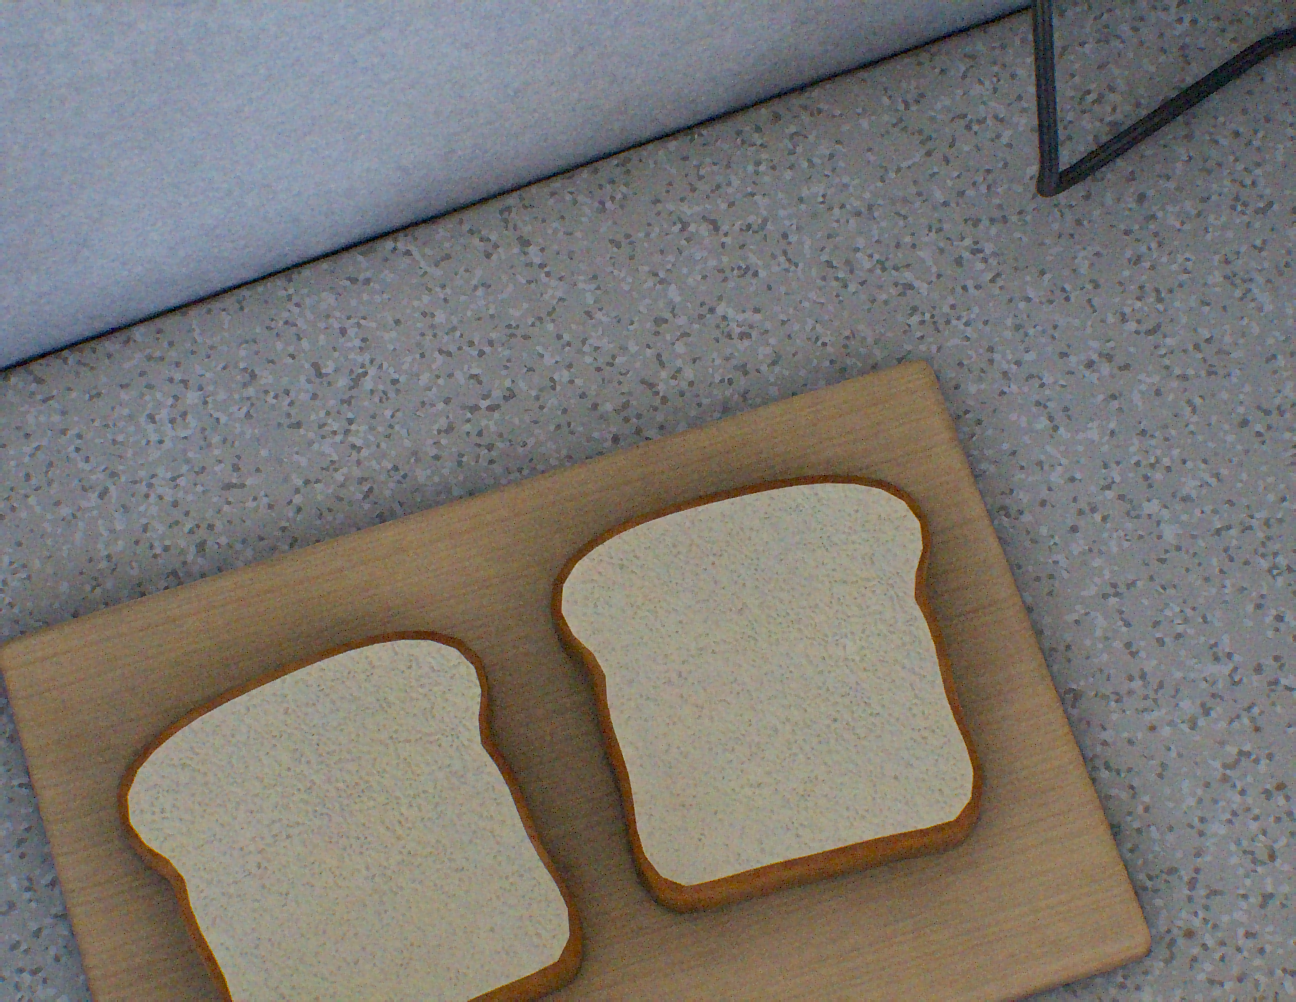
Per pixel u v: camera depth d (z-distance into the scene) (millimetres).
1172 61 1253
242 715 1138
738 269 1229
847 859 1119
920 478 1183
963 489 1181
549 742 1155
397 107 1167
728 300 1225
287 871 1120
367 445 1210
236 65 1107
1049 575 1188
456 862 1120
